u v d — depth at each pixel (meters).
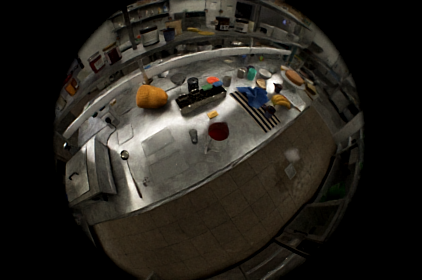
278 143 1.685
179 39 0.460
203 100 0.741
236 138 0.693
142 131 0.697
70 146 0.416
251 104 0.805
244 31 0.570
